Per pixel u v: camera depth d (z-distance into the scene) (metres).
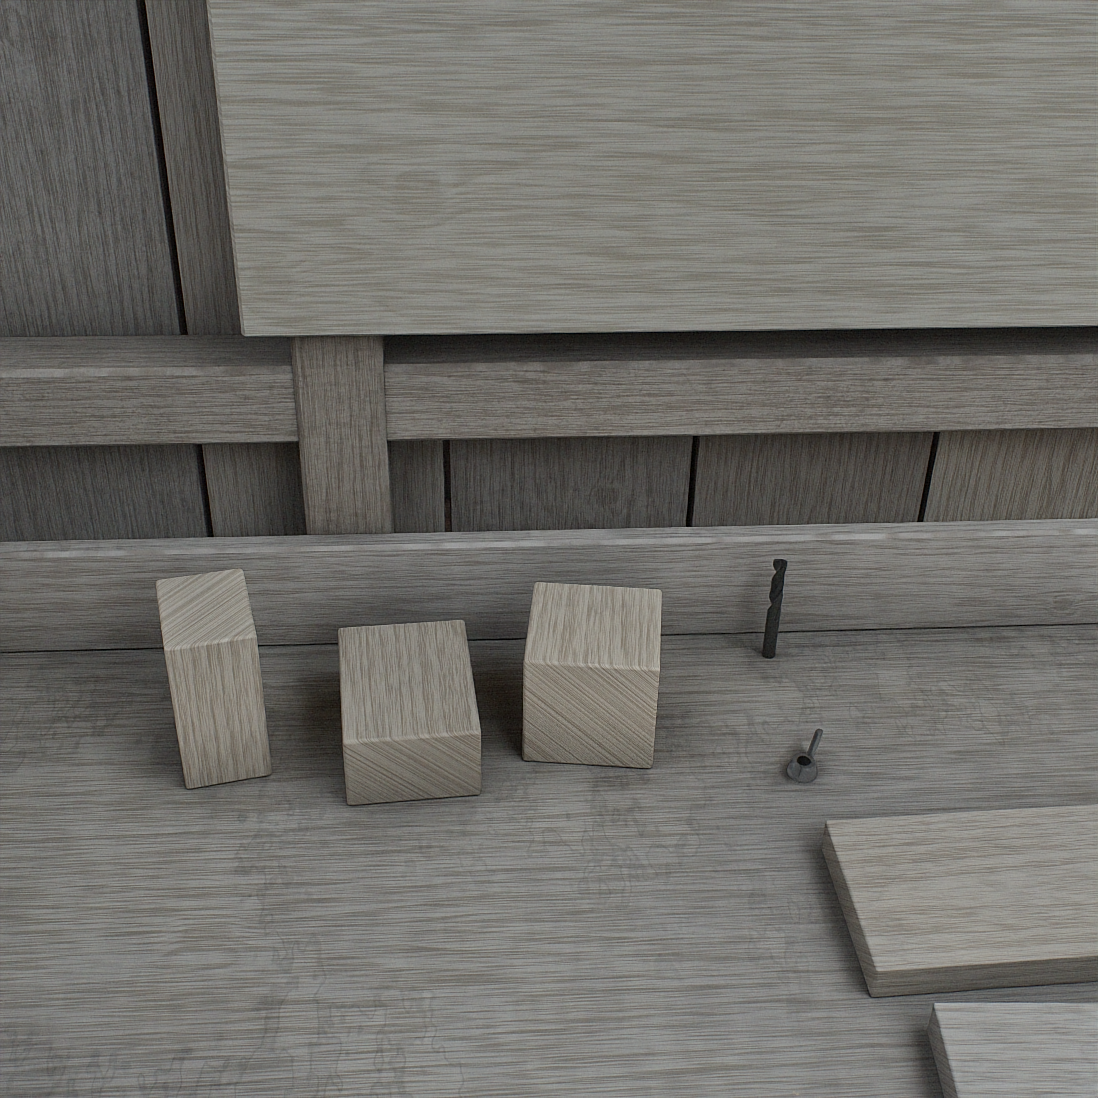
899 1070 0.680
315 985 0.711
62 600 0.882
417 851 0.780
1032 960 0.708
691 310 0.807
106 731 0.848
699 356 0.849
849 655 0.916
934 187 0.777
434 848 0.782
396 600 0.898
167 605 0.786
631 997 0.709
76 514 0.923
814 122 0.754
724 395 0.856
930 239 0.793
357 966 0.720
